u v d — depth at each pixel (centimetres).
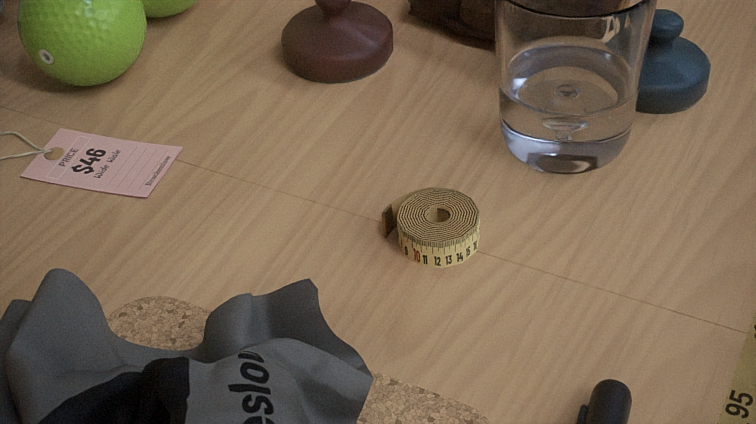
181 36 69.6
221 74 65.9
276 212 55.8
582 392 45.6
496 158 57.9
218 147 60.3
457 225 51.8
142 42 64.5
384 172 57.7
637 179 55.8
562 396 45.5
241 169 58.7
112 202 57.3
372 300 50.5
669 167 56.4
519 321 48.9
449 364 47.2
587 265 51.3
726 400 44.7
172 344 48.7
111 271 53.2
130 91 65.2
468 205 52.8
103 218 56.3
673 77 59.0
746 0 68.4
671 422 44.1
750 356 46.4
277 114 62.3
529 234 53.2
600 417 42.6
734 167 56.1
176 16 71.6
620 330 48.1
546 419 44.6
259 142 60.4
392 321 49.4
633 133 58.8
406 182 56.9
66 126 62.9
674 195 54.7
